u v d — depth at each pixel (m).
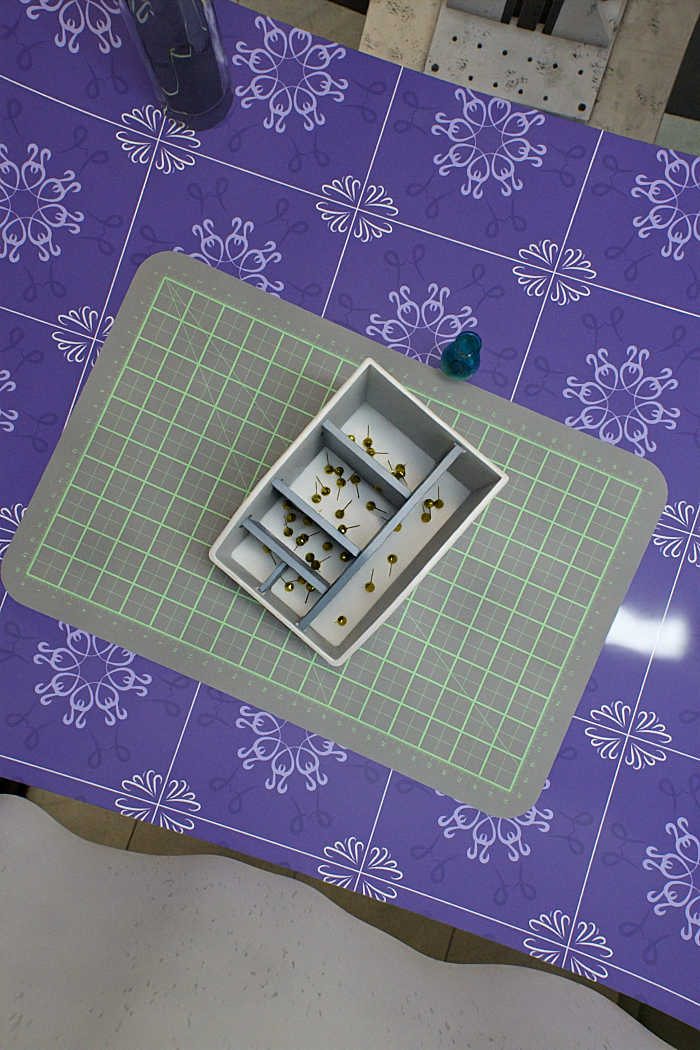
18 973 0.381
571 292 0.541
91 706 0.530
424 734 0.527
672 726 0.530
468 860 0.527
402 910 1.262
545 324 0.540
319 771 0.529
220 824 0.527
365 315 0.540
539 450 0.535
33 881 0.458
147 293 0.538
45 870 0.473
